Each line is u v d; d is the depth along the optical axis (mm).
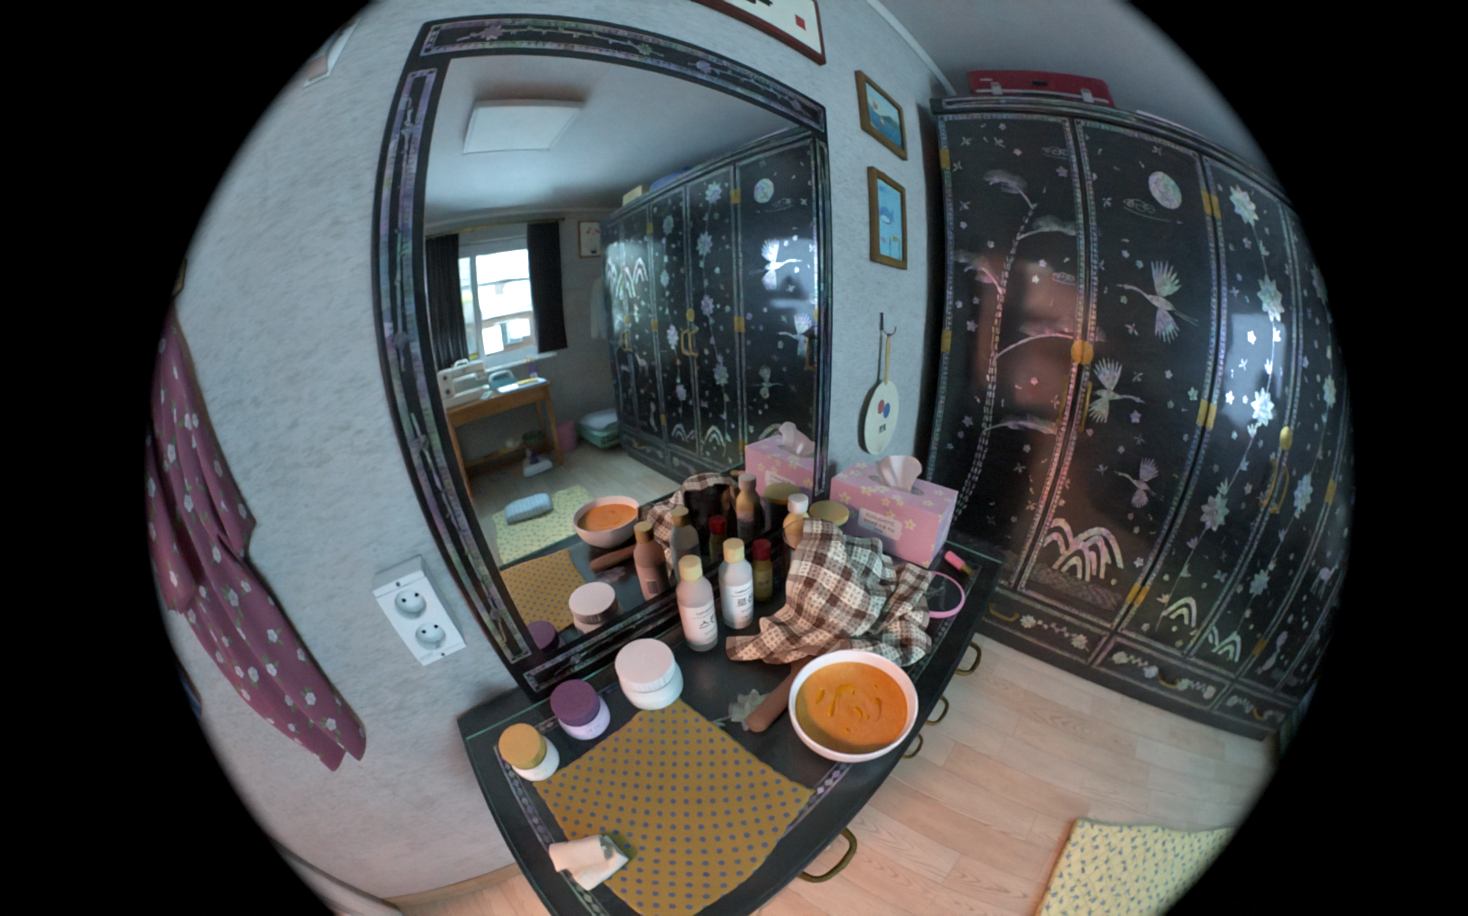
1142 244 455
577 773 315
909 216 837
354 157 109
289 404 155
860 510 722
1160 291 468
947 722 939
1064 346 756
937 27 470
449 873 295
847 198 635
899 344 963
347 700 219
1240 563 369
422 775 301
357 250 168
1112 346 644
